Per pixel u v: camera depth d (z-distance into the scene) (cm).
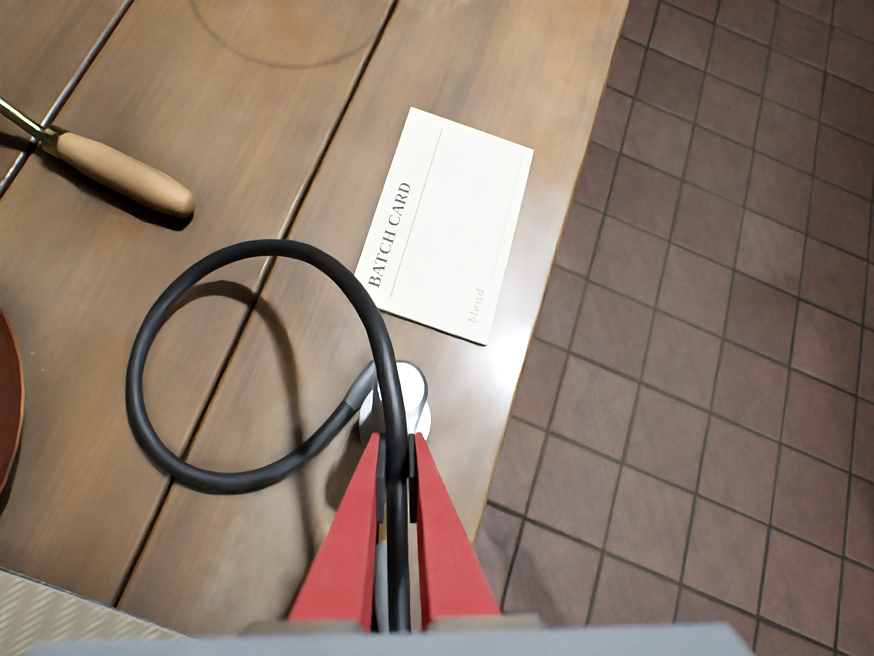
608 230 136.8
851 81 161.1
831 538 121.4
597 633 7.2
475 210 31.9
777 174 148.0
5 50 31.6
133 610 24.5
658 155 145.2
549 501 116.6
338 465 27.3
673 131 148.0
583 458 120.0
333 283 29.9
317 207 31.1
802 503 122.9
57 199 29.5
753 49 160.1
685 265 136.6
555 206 32.9
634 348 128.7
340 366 28.7
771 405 128.8
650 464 121.4
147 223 29.7
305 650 6.8
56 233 28.9
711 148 147.8
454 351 29.6
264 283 30.1
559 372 124.9
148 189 28.5
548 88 35.3
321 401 28.1
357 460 27.5
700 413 126.1
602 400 124.3
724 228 141.0
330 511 26.7
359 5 35.5
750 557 118.2
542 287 31.3
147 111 31.6
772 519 121.2
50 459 25.9
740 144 149.6
